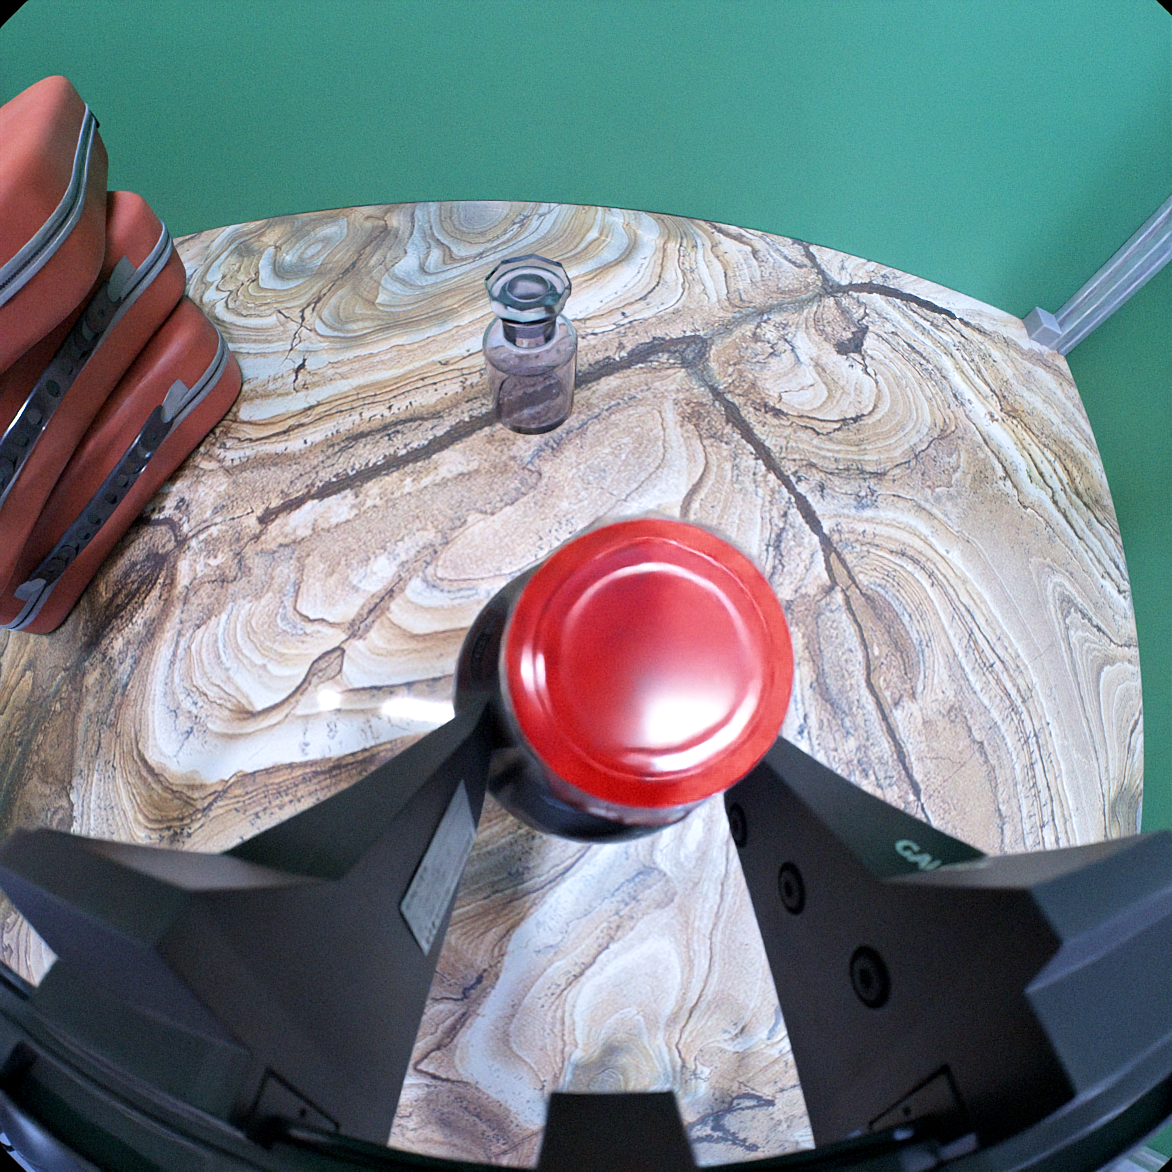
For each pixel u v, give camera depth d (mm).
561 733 55
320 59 220
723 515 305
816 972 56
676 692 56
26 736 231
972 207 296
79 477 213
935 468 329
